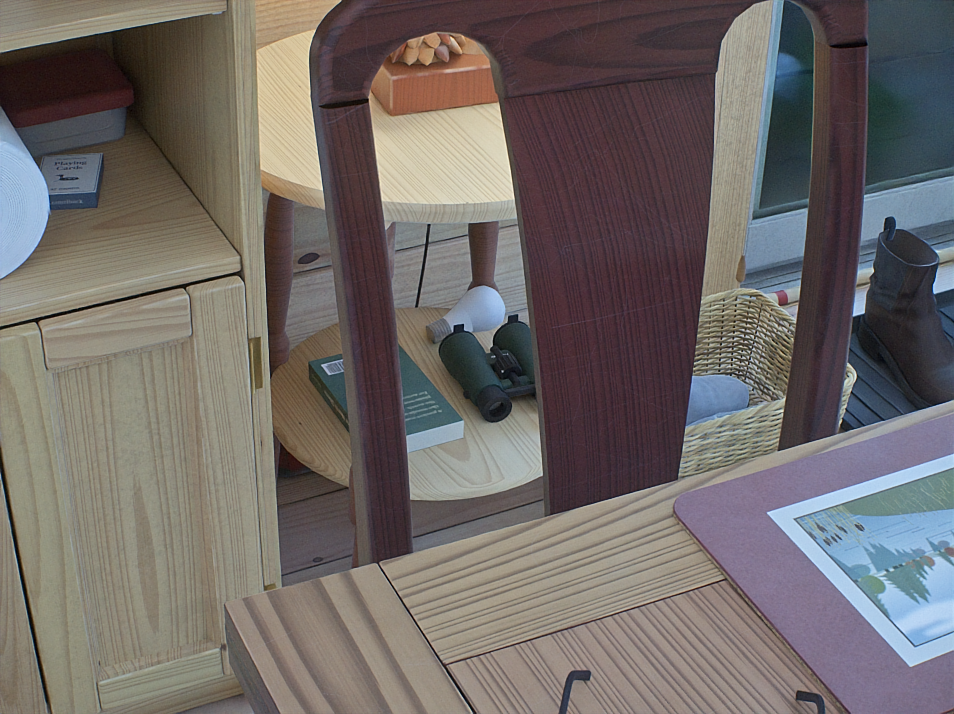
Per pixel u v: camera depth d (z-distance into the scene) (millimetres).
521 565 964
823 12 1163
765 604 930
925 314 2434
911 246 2493
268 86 1807
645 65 1127
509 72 1096
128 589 1704
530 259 1153
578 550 976
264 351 1624
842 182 1213
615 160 1151
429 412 1924
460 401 1990
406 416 1917
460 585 948
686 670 891
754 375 2442
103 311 1509
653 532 992
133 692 1770
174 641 1773
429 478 1861
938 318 2438
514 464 1887
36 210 1490
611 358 1211
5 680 1677
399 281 2283
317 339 2098
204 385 1598
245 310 1576
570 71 1109
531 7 1081
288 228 1936
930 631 911
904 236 2494
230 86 1470
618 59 1118
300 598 934
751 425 2162
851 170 1213
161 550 1697
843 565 960
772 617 921
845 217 1226
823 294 1249
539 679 884
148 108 1765
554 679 884
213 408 1618
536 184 1135
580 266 1170
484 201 1587
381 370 1136
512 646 906
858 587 943
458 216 1584
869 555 968
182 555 1714
